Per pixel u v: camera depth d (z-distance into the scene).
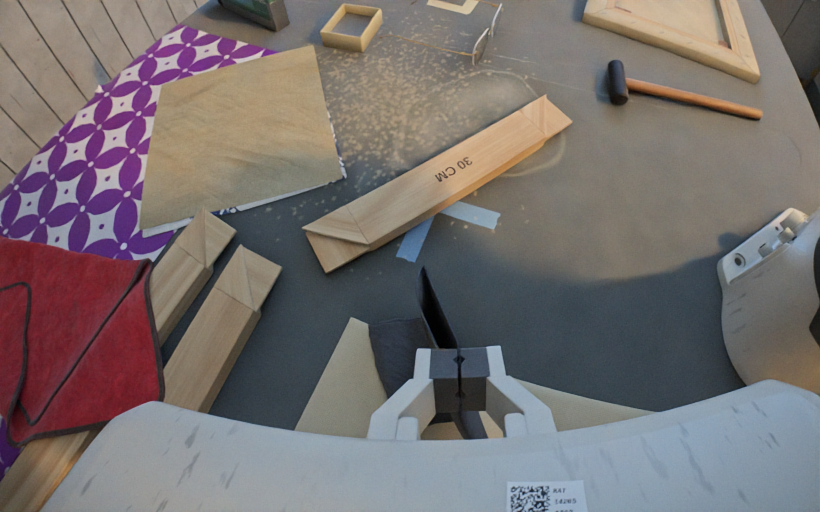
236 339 0.245
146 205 0.334
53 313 0.239
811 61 1.664
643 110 0.445
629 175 0.380
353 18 0.545
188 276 0.276
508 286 0.303
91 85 1.066
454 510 0.055
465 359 0.115
